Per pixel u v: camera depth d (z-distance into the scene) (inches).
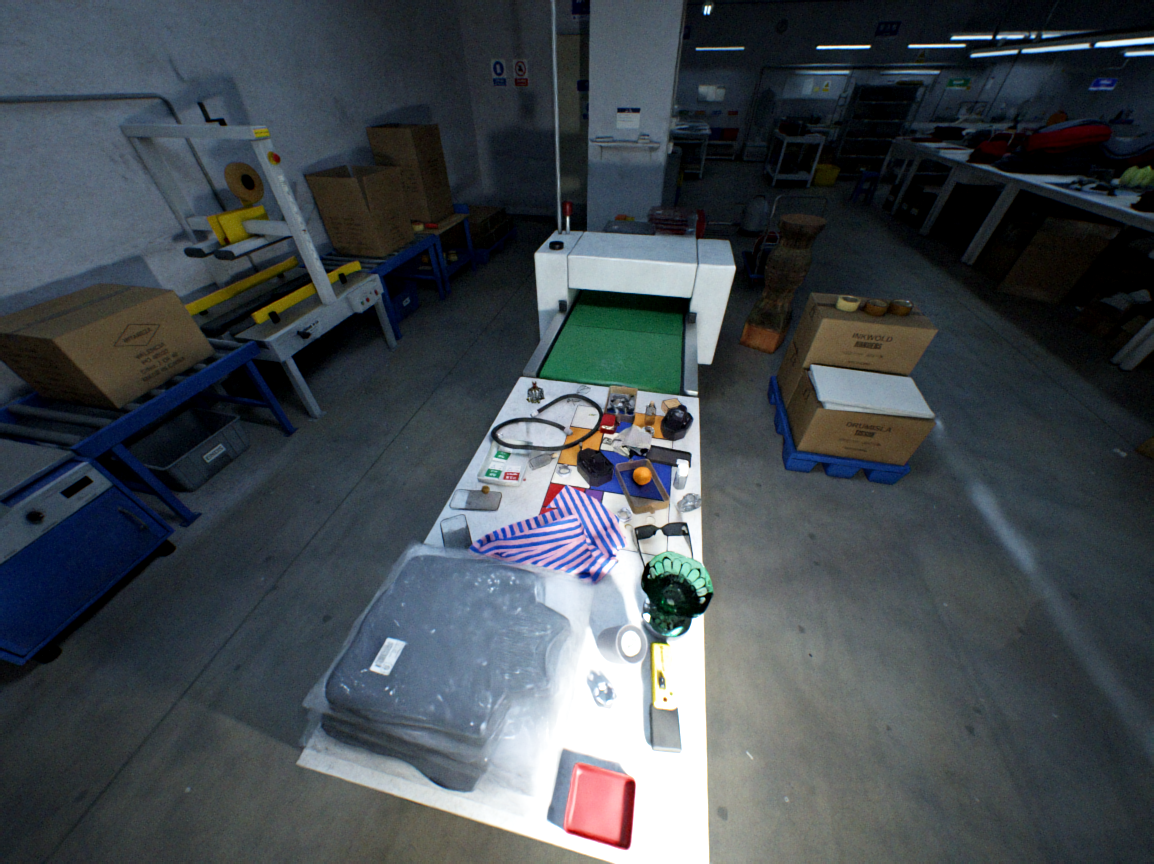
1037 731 54.47
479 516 47.68
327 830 47.35
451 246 195.21
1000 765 51.78
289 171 121.61
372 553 75.06
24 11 69.99
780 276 115.42
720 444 97.41
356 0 136.58
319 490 86.61
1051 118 233.51
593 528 46.21
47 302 70.81
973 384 116.47
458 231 190.57
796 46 388.60
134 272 89.38
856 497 85.01
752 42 392.95
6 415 70.28
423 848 46.23
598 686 33.89
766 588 69.82
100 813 48.47
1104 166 165.97
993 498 84.77
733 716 55.79
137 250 89.36
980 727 54.82
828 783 50.47
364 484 87.88
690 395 66.39
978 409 107.64
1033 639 63.42
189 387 76.70
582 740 31.50
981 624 65.18
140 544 69.01
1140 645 62.73
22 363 66.55
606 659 35.67
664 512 48.02
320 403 109.92
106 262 84.68
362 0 138.98
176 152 93.79
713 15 386.66
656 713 32.08
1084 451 95.45
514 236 222.86
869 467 85.15
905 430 78.57
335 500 84.54
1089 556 74.44
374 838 46.85
